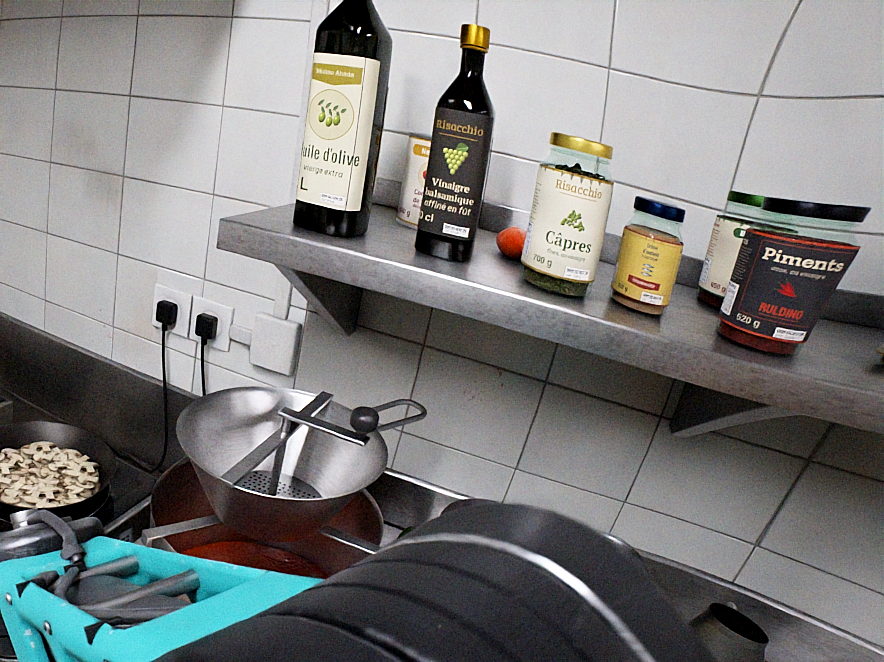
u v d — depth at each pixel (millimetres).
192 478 821
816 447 610
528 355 831
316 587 117
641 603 90
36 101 1283
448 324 896
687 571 703
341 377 1015
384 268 590
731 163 610
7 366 1493
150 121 1129
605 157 490
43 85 1263
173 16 1056
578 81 713
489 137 574
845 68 539
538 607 87
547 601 88
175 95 1087
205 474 617
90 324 1318
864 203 549
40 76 1263
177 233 1145
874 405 363
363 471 679
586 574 94
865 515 600
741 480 658
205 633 137
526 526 112
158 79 1100
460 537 117
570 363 795
